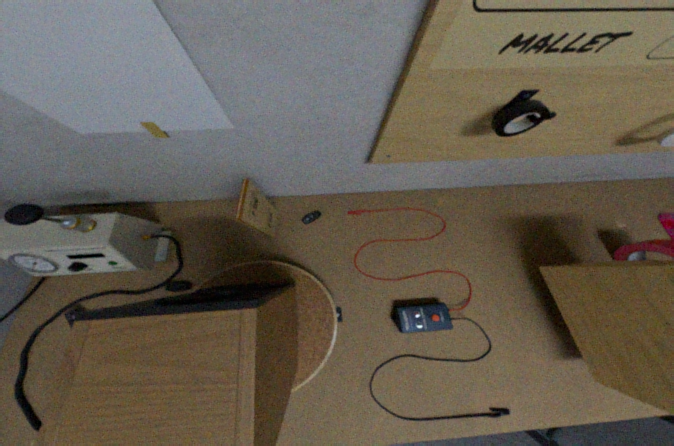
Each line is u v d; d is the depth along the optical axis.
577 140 0.381
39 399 0.421
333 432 0.412
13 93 0.230
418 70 0.222
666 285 0.310
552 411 0.433
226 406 0.180
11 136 0.301
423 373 0.453
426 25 0.182
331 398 0.432
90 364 0.189
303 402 0.429
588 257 0.559
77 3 0.160
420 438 0.412
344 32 0.196
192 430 0.174
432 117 0.295
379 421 0.420
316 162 0.430
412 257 0.548
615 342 0.374
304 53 0.212
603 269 0.378
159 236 0.502
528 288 0.525
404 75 0.232
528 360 0.466
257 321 0.208
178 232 0.558
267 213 0.483
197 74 0.222
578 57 0.218
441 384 0.446
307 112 0.292
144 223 0.506
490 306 0.507
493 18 0.178
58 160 0.365
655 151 0.445
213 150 0.366
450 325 0.463
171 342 0.197
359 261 0.540
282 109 0.284
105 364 0.190
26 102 0.242
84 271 0.468
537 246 0.567
